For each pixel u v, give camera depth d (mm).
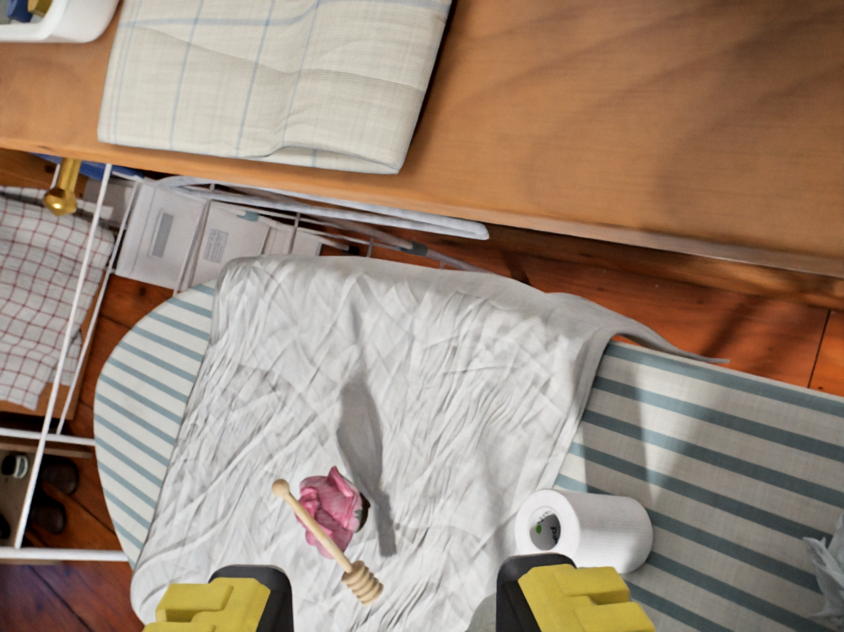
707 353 1495
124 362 1042
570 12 230
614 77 216
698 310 1522
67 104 450
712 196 192
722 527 514
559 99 227
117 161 419
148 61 366
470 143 246
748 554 501
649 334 764
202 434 895
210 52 337
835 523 472
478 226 555
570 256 1627
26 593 3040
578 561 497
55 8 402
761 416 511
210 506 863
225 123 324
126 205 1926
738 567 503
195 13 349
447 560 646
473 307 677
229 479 850
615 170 210
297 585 754
